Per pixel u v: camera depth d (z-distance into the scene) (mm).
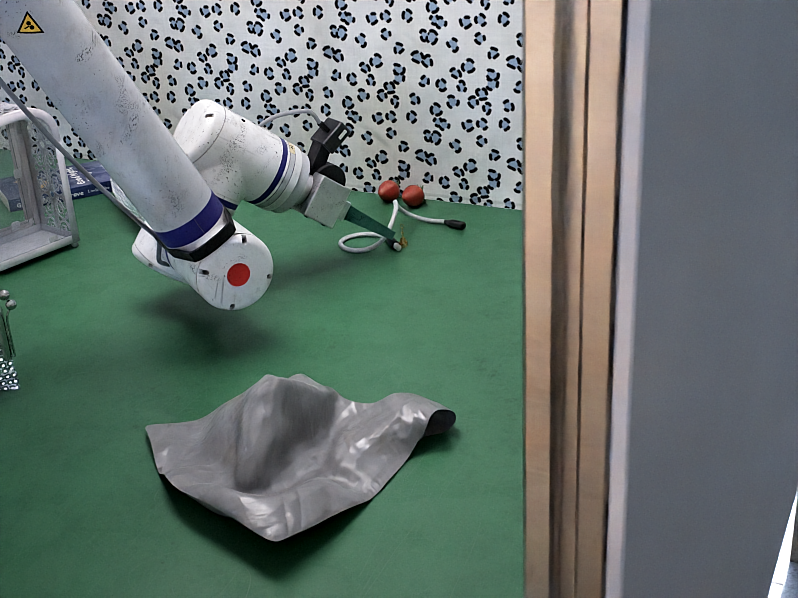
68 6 1156
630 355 332
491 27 1688
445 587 947
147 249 1439
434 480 1095
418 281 1547
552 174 319
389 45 1779
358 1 1772
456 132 1787
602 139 308
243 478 1078
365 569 974
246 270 1326
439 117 1790
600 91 303
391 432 1138
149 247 1438
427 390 1261
